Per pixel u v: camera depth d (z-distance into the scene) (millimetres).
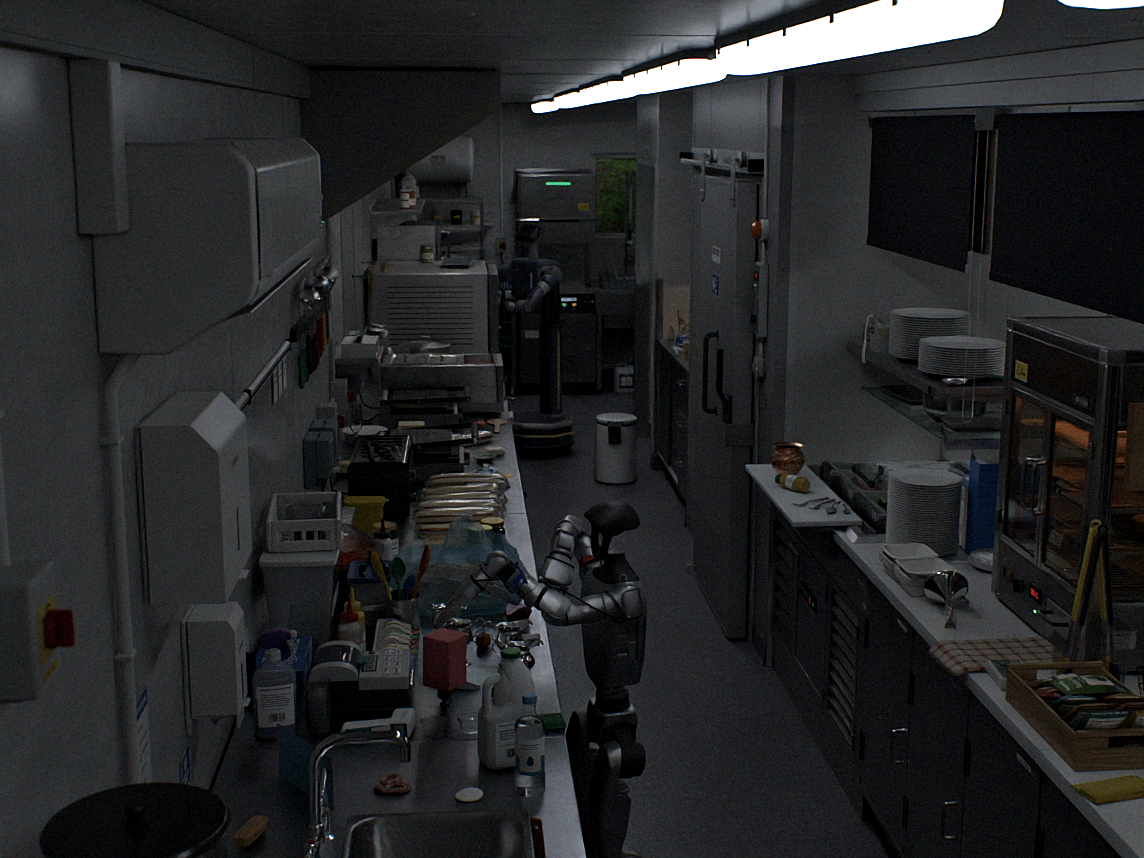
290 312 4636
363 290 8078
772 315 5919
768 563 6048
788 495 5289
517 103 12489
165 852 1612
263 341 4005
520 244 12662
